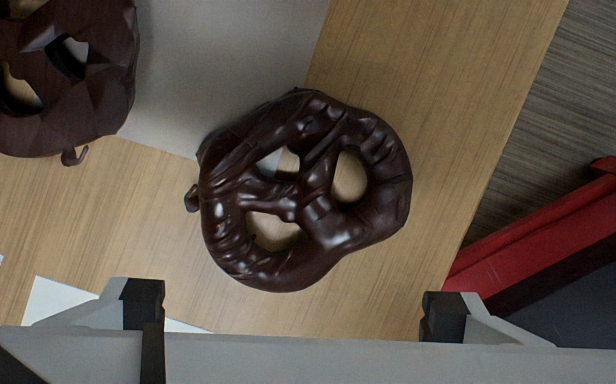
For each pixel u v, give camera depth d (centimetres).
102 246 35.4
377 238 33.7
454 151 34.7
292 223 35.2
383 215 33.4
